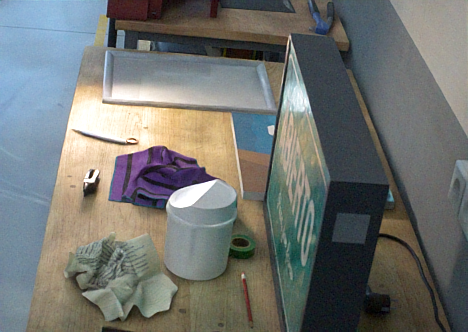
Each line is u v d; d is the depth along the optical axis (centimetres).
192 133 245.9
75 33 524.0
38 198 373.7
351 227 151.0
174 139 241.9
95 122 244.8
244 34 298.5
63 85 464.9
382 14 268.6
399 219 221.0
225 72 281.4
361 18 294.4
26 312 312.1
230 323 180.5
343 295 157.1
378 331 183.5
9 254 339.0
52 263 190.1
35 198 373.5
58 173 220.7
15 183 381.2
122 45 516.6
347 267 154.6
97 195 214.4
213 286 190.1
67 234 199.6
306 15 318.2
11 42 503.6
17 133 417.4
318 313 158.6
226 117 256.2
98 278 184.2
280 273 188.3
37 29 523.1
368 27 284.4
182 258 188.8
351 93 176.4
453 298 191.4
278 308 184.6
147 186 217.5
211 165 232.6
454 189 184.8
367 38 284.6
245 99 266.9
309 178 166.4
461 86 197.5
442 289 198.8
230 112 259.1
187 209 183.9
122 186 218.9
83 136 237.6
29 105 442.1
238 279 193.2
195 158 234.6
